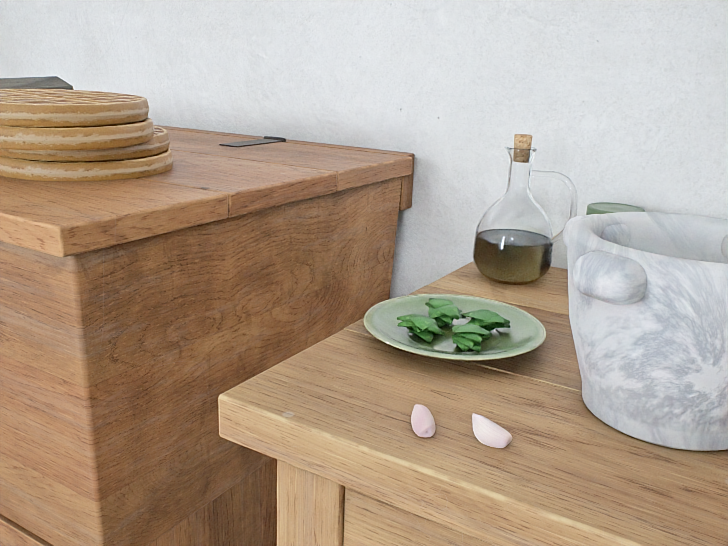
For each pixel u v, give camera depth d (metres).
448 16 0.881
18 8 1.319
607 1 0.780
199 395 0.678
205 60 1.109
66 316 0.547
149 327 0.603
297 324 0.795
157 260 0.594
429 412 0.476
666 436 0.461
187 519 0.709
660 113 0.778
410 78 0.928
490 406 0.515
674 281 0.415
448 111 0.910
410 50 0.919
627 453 0.459
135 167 0.687
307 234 0.773
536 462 0.445
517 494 0.411
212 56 1.099
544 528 0.398
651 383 0.447
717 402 0.439
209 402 0.693
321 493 0.526
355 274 0.881
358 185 0.812
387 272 0.952
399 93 0.942
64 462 0.607
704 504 0.408
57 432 0.600
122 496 0.620
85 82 1.267
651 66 0.772
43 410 0.603
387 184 0.899
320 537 0.537
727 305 0.409
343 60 0.976
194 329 0.652
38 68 1.328
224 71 1.093
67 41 1.268
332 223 0.811
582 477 0.431
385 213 0.912
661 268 0.418
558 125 0.839
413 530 0.495
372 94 0.964
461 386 0.545
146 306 0.595
